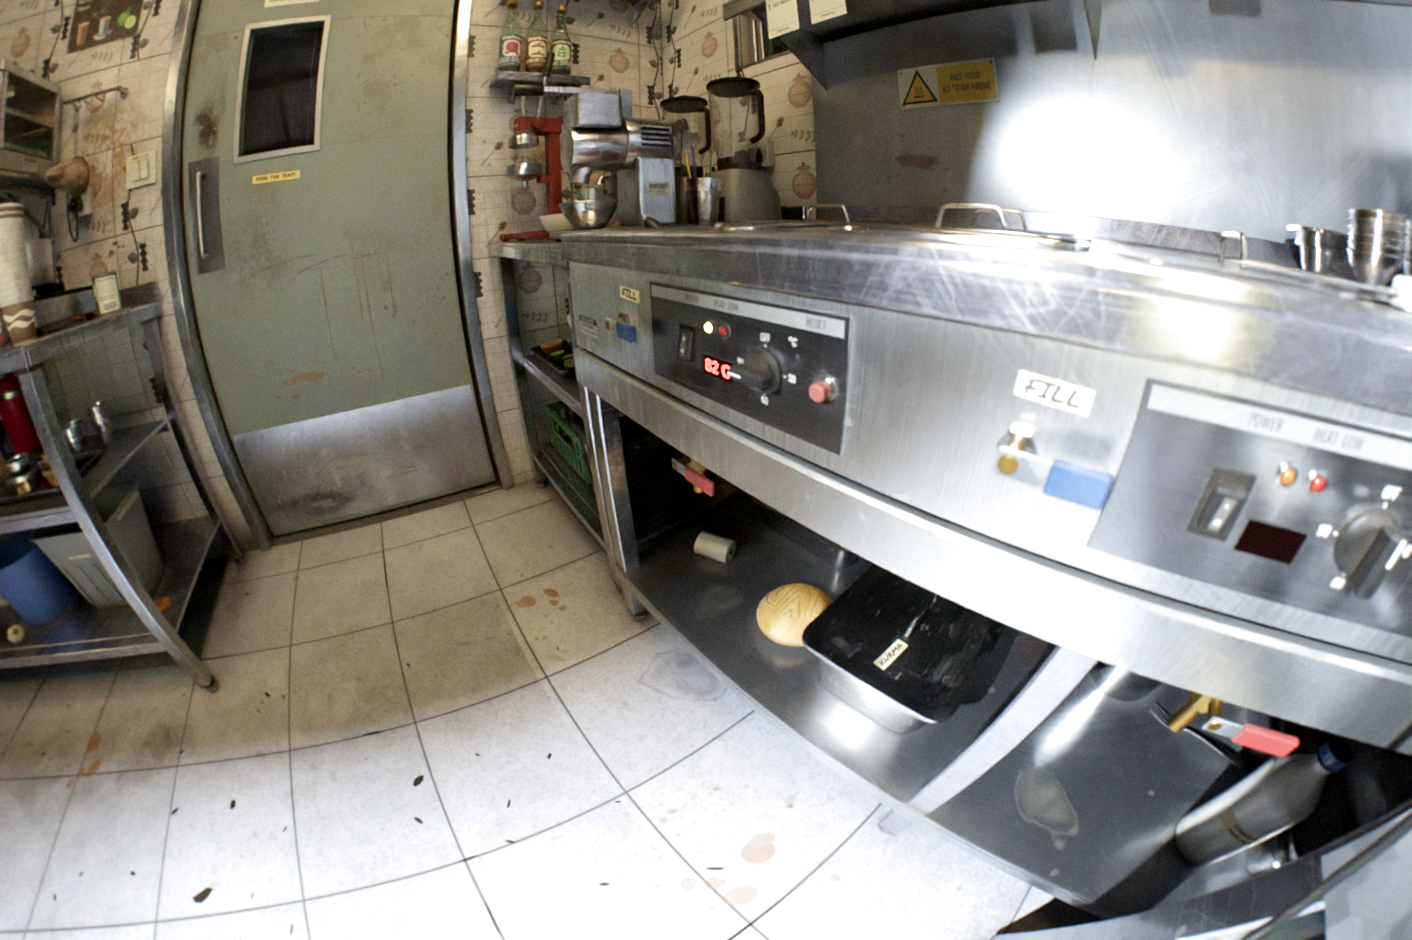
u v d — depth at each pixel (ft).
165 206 1.847
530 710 1.951
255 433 2.846
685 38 4.697
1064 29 1.682
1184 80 1.158
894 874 0.724
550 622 2.802
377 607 2.552
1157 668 0.340
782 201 4.076
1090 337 0.539
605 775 1.530
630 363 1.931
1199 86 1.088
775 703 1.631
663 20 4.955
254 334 2.821
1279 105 0.679
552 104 4.360
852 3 2.467
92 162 1.124
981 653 1.303
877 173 3.106
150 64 1.354
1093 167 1.817
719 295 1.353
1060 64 1.792
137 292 1.694
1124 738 0.695
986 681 1.442
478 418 4.573
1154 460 0.452
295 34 5.776
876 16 2.627
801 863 0.912
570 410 5.146
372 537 3.441
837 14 1.960
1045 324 0.607
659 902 0.719
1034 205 2.199
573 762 1.598
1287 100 0.624
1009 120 2.194
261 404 2.901
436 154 3.843
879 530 0.970
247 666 1.376
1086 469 0.518
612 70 4.738
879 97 2.927
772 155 4.011
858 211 3.299
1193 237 1.348
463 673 2.146
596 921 0.575
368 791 0.964
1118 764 0.589
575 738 1.783
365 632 2.244
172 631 0.917
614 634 2.736
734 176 3.370
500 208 4.249
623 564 2.699
